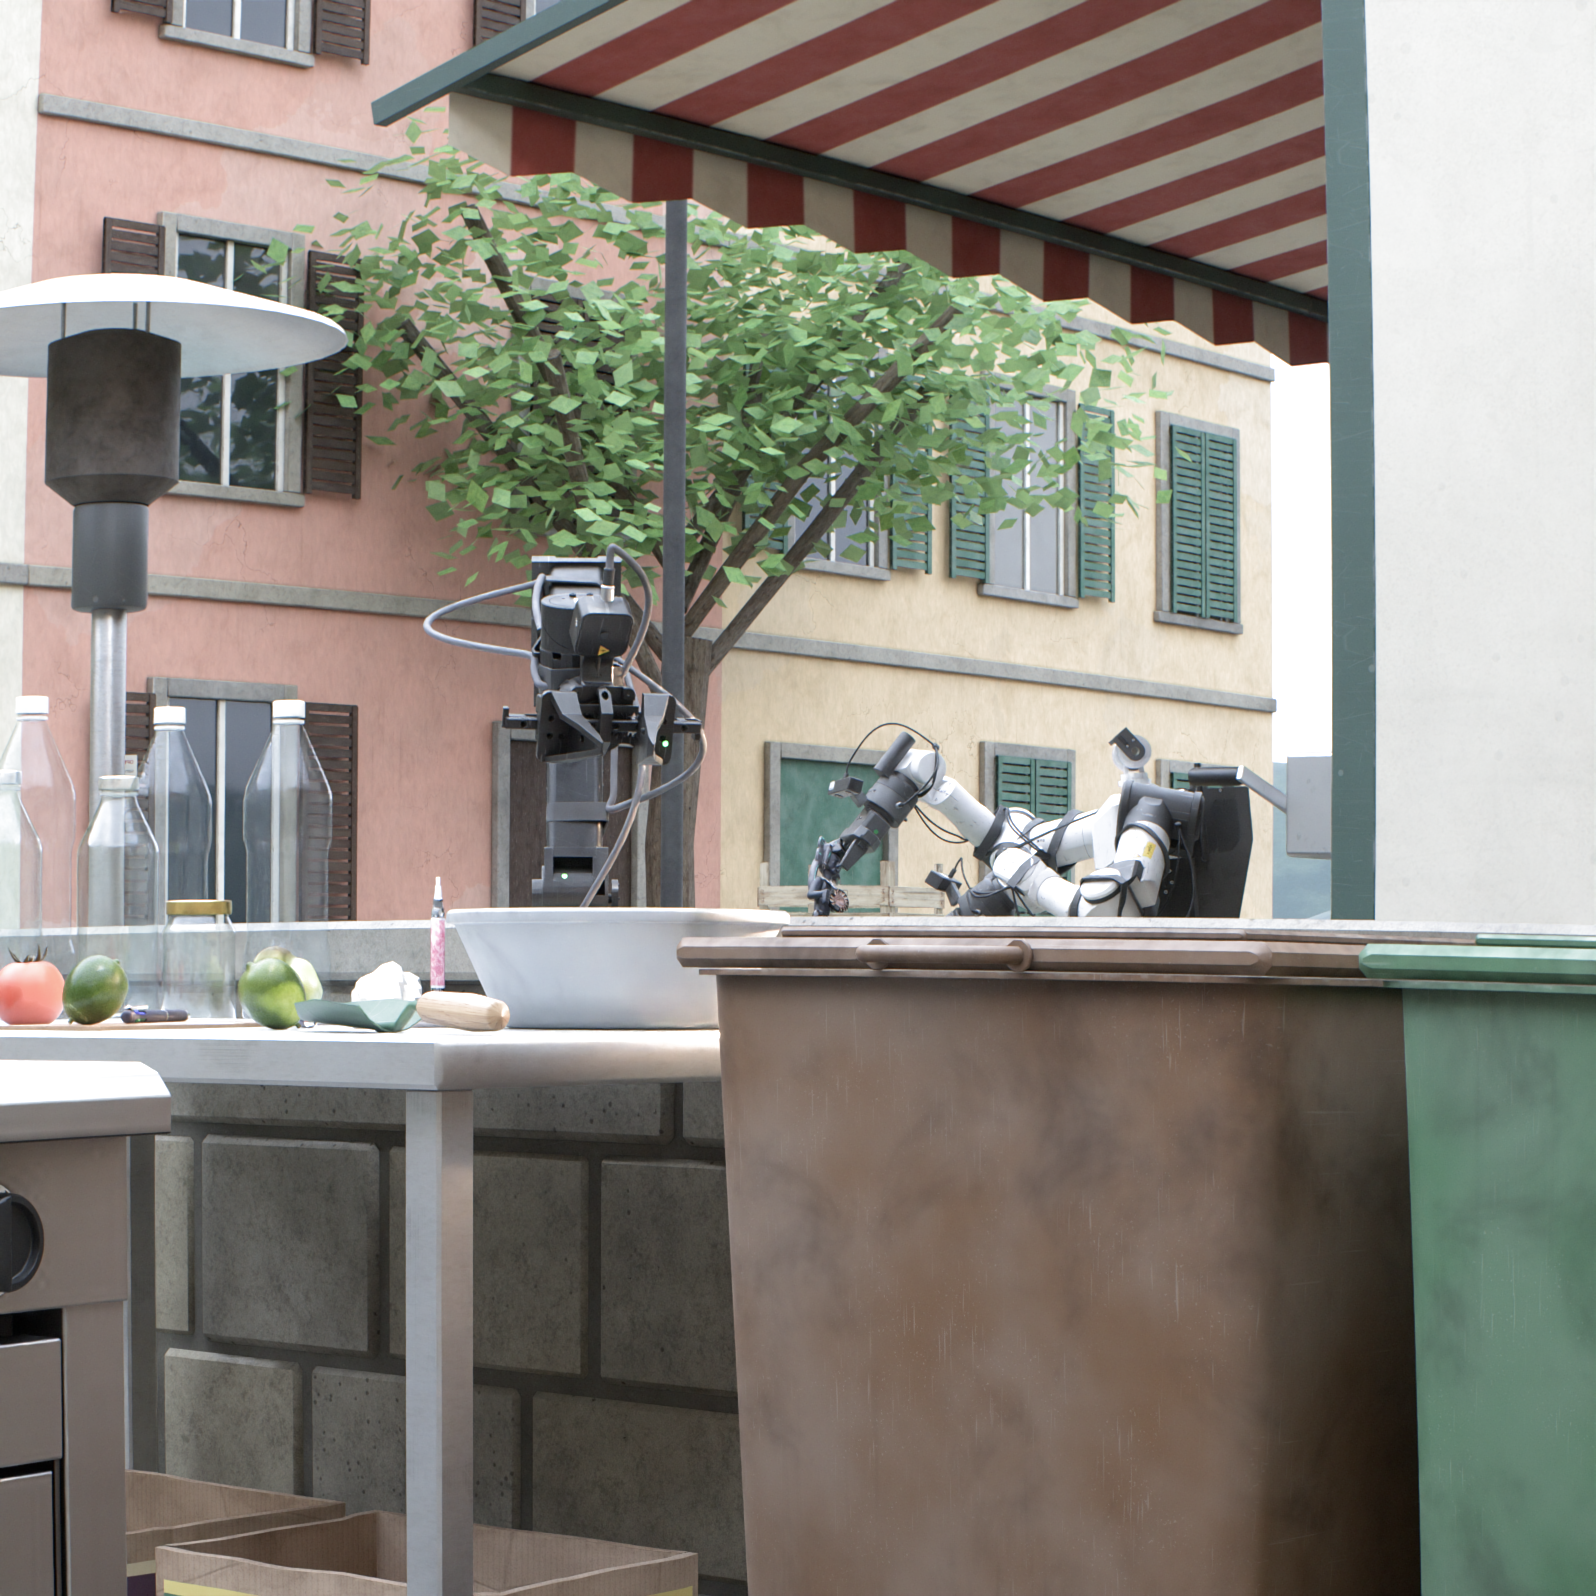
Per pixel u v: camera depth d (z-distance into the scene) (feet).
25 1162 7.706
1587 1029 6.811
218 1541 10.783
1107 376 73.657
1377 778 12.962
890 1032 7.951
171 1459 13.068
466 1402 9.295
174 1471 13.063
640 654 78.120
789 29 16.094
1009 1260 7.807
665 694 9.858
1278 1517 7.557
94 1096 7.709
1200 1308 7.471
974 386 76.819
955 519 83.388
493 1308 11.889
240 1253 12.699
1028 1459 7.844
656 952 9.903
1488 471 12.495
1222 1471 7.495
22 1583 7.821
